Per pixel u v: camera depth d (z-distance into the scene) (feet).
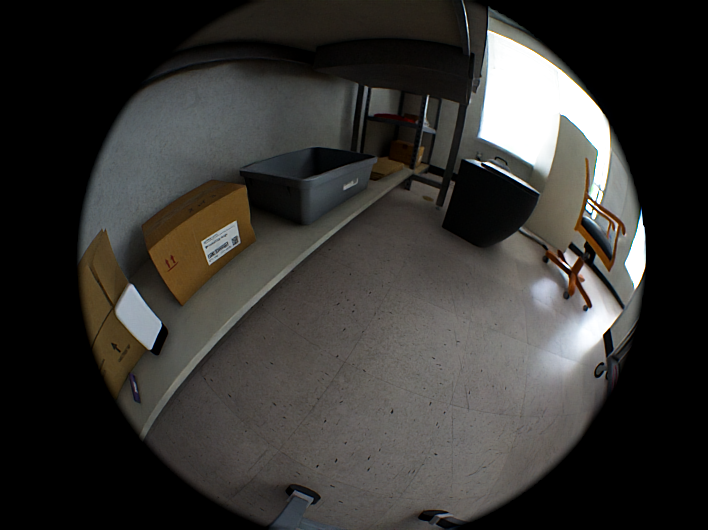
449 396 1.243
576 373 0.968
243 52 0.731
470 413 1.083
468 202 2.726
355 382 1.340
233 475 0.393
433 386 1.328
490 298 2.147
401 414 1.139
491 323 1.847
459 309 1.989
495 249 3.083
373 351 1.570
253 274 1.205
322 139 3.208
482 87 3.438
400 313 1.902
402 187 4.661
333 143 3.560
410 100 5.093
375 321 1.807
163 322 0.729
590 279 3.068
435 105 4.820
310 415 1.073
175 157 1.064
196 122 1.061
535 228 4.160
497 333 1.739
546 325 1.777
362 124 3.606
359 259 2.441
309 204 1.551
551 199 3.362
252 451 0.687
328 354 1.503
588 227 1.609
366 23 0.661
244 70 1.076
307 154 2.438
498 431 0.853
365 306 1.928
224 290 1.061
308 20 0.527
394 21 0.567
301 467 0.691
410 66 1.188
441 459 0.767
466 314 1.939
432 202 4.196
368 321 1.800
